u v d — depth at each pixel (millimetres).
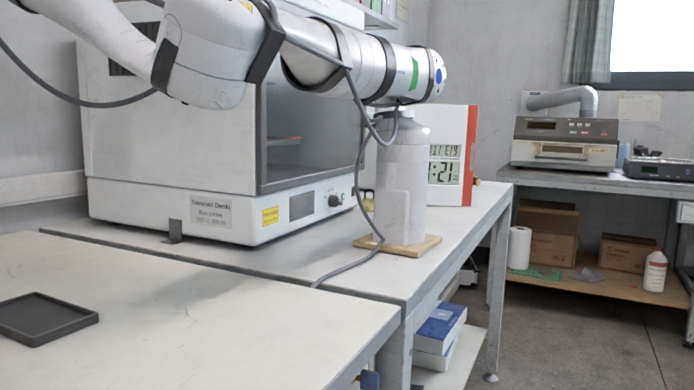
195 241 844
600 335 2189
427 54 747
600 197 2850
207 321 531
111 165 886
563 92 2564
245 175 760
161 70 431
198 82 434
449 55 3097
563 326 2271
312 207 935
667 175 2093
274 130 1194
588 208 2886
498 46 2964
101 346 469
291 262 744
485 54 3004
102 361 442
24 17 865
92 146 900
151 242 830
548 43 2845
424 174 810
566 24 2791
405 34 2728
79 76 887
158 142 828
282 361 451
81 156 992
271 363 447
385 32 2449
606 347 2076
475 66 3040
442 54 3115
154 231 903
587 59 2677
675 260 2692
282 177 974
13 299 549
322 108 1129
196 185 806
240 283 649
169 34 423
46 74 910
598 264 2566
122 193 885
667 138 2665
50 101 922
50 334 473
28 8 474
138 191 866
